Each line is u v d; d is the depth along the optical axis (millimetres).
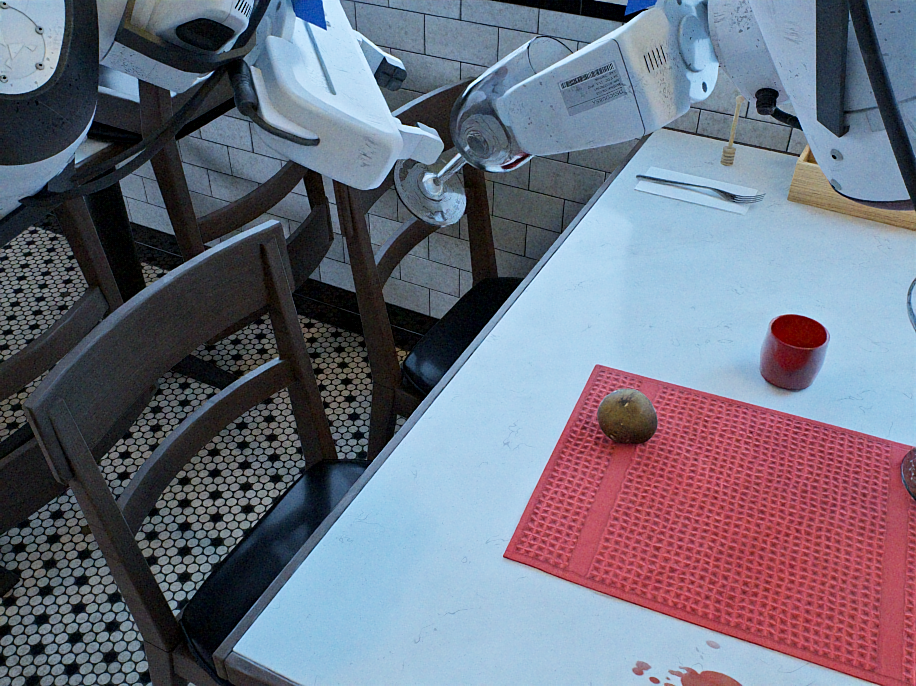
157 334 1045
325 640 739
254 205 1595
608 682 710
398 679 711
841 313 1101
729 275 1166
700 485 873
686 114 1565
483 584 783
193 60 464
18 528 1784
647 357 1032
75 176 468
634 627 750
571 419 946
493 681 710
